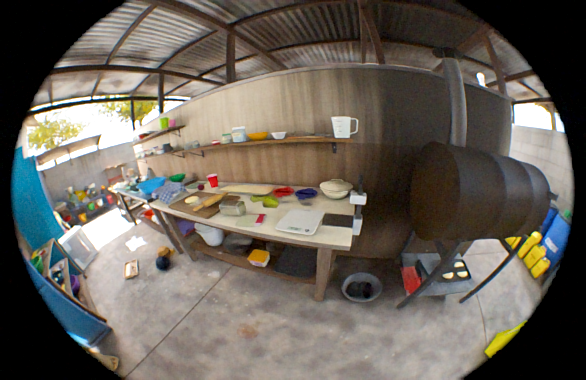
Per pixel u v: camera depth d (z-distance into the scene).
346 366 0.395
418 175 0.801
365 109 0.858
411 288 0.762
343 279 1.173
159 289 0.958
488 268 0.707
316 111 0.968
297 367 0.428
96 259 1.033
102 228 1.796
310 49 1.387
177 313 0.760
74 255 0.741
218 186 1.379
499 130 0.477
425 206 0.675
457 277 0.694
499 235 0.350
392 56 1.264
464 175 0.385
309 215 0.797
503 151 0.520
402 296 0.866
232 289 1.105
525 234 0.245
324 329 0.725
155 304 0.779
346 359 0.452
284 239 0.669
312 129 1.037
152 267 1.215
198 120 1.288
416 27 0.484
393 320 0.677
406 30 0.598
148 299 0.805
